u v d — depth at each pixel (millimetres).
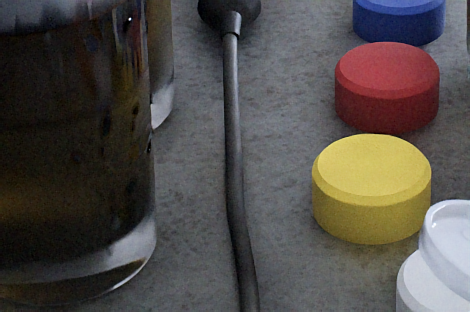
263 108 563
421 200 477
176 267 464
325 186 476
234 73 563
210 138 542
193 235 482
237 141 526
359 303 445
